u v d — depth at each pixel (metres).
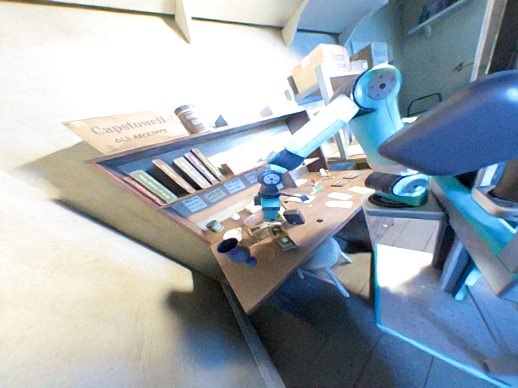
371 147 0.332
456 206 0.286
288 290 0.910
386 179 0.380
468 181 0.365
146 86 0.616
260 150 0.987
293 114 0.912
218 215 0.913
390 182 0.368
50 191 0.531
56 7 0.464
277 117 0.807
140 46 0.583
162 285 0.561
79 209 0.580
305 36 1.002
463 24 1.499
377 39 1.488
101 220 0.622
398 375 0.505
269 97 0.944
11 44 0.436
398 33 1.700
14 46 0.439
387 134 0.292
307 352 0.630
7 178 0.460
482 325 0.485
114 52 0.549
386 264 0.767
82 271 0.383
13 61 0.443
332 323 0.693
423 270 0.687
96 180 0.590
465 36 1.539
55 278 0.326
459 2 1.325
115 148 0.471
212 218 0.896
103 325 0.317
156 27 0.597
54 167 0.525
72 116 0.525
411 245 0.922
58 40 0.478
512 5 0.195
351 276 0.865
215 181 0.686
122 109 0.590
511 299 0.197
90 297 0.345
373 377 0.518
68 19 0.481
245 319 0.791
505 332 0.357
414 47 1.789
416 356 0.530
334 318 0.708
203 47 0.697
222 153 0.849
